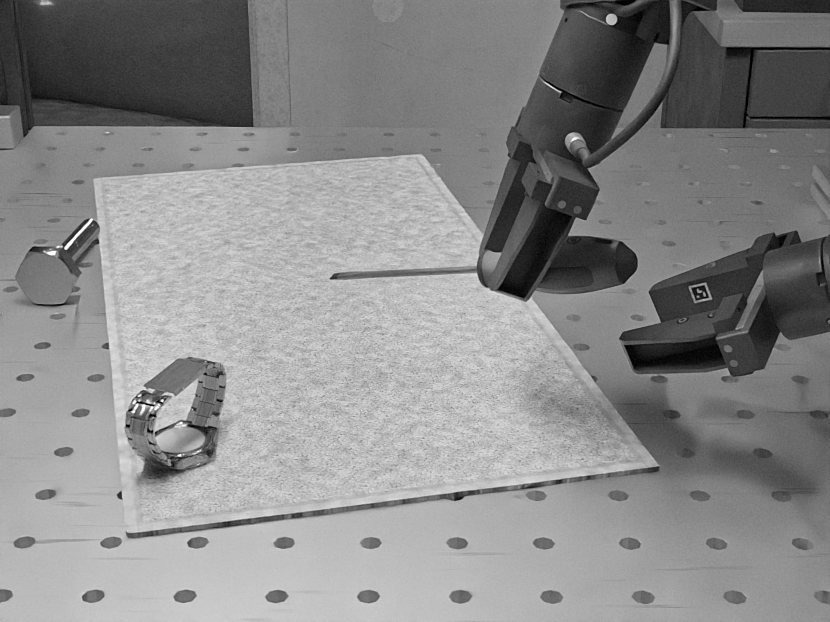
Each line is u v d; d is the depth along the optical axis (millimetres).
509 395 954
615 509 834
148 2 2751
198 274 1138
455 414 930
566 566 781
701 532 812
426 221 1247
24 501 839
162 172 1375
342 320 1061
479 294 1105
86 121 2644
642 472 870
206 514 820
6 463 878
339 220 1249
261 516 818
